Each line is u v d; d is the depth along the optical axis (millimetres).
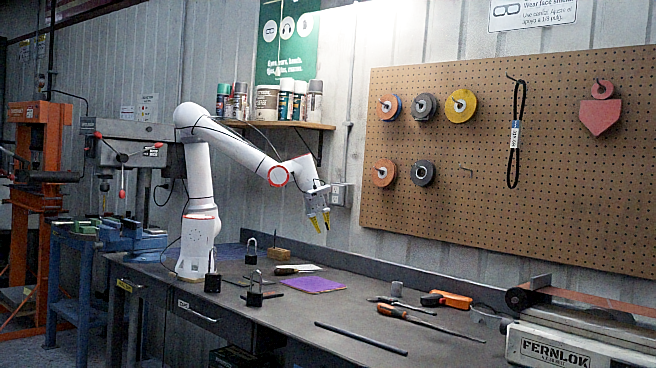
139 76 3591
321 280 1972
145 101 3524
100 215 3617
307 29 2449
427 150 1959
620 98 1511
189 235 1853
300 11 2484
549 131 1649
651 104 1457
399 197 2044
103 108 3989
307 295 1776
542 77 1667
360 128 2230
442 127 1916
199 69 3078
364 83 2218
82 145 4248
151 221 3445
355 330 1447
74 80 4392
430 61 1984
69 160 4433
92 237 2504
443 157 1911
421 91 1981
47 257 3661
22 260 4078
